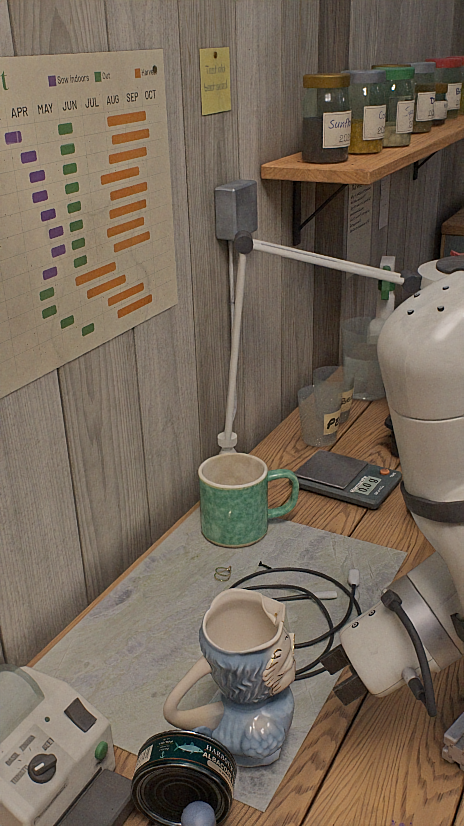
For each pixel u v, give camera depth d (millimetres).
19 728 658
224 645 724
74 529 919
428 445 537
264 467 1026
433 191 2046
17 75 714
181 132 966
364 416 1372
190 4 934
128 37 844
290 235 1306
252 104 1111
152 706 789
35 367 806
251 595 708
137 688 811
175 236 996
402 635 622
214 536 1025
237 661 653
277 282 1294
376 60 1509
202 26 964
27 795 623
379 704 786
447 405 515
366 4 1414
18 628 861
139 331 963
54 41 748
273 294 1289
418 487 567
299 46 1208
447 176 2145
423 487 562
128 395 967
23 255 761
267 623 720
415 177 1861
